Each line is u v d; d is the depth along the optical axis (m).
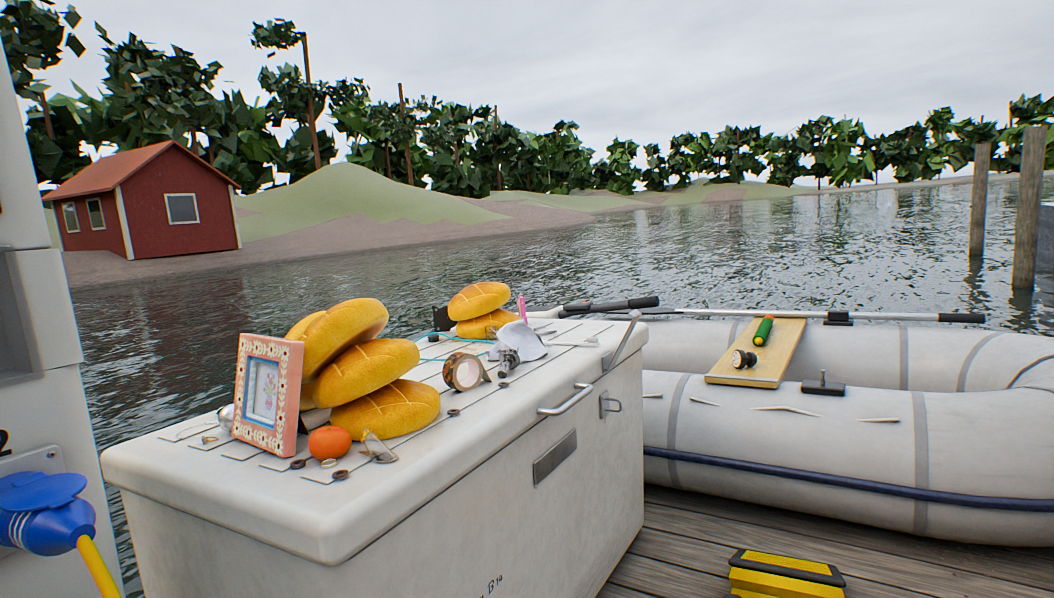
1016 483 1.192
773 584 1.061
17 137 0.565
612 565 1.286
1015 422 1.238
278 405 0.749
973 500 1.206
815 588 1.032
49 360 0.583
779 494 1.434
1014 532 1.222
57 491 0.509
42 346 0.578
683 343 2.295
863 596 1.200
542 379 1.002
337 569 0.611
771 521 1.491
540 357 1.132
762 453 1.426
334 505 0.612
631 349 1.300
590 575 1.180
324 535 0.581
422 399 0.810
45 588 0.586
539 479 0.962
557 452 1.017
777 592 1.063
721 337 2.237
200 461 0.762
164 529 0.795
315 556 0.590
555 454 1.010
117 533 2.618
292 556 0.635
